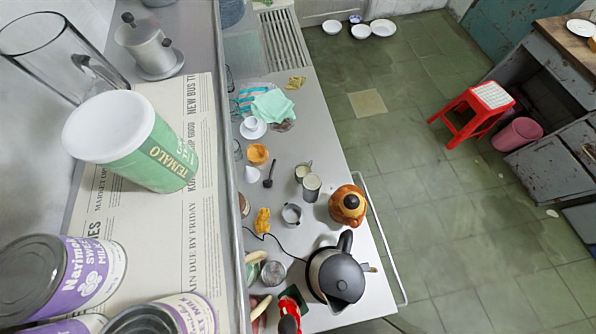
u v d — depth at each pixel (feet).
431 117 6.341
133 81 1.291
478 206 5.416
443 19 8.472
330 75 7.432
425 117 6.582
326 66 7.617
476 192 5.566
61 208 0.969
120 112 0.711
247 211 2.598
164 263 0.862
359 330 2.499
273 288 2.358
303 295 2.321
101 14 1.488
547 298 4.570
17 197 0.820
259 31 4.181
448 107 5.749
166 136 0.794
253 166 2.980
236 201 0.968
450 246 5.054
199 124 1.140
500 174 5.737
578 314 4.439
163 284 0.831
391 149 6.166
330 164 2.954
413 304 4.604
